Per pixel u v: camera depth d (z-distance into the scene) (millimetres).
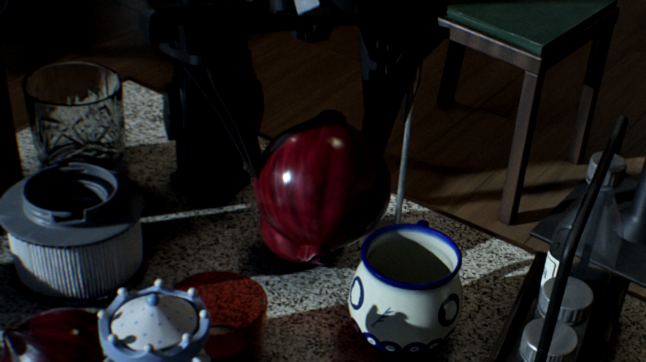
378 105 543
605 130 2625
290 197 497
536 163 2429
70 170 769
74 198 776
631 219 2199
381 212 525
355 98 2556
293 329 766
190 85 782
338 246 525
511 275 865
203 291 786
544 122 2609
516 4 2077
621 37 3155
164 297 603
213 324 726
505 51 1969
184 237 838
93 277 741
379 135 544
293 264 831
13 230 712
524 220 2216
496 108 2631
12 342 626
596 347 795
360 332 738
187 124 805
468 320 807
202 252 826
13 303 742
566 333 677
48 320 635
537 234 2156
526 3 2090
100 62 2504
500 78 2781
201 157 855
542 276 838
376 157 518
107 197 750
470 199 2252
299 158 498
